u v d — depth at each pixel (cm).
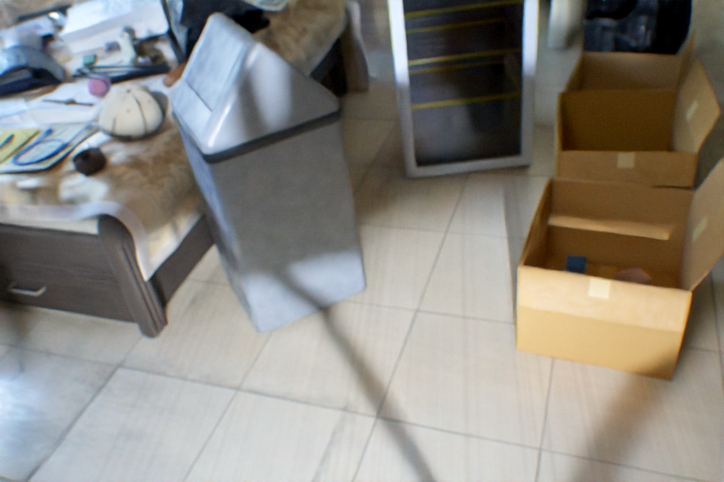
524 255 165.1
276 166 168.9
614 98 227.6
